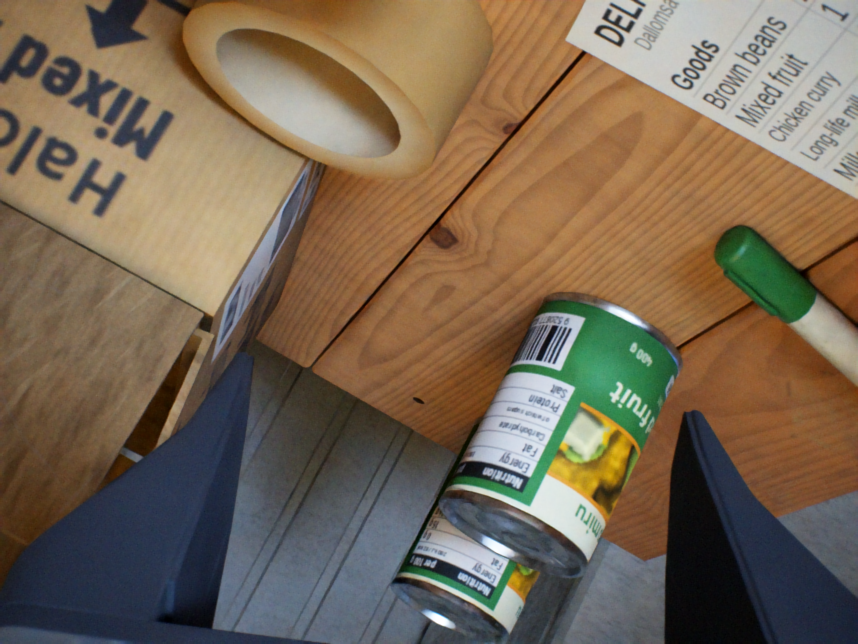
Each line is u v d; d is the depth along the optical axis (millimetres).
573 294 816
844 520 1811
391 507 2375
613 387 798
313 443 2369
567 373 797
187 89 708
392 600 2352
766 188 654
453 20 625
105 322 666
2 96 692
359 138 680
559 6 611
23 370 647
